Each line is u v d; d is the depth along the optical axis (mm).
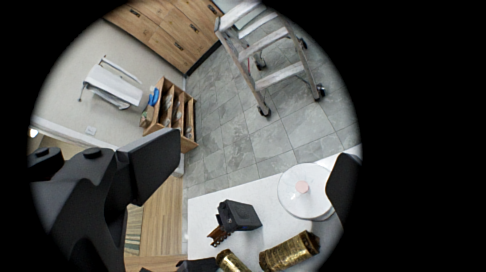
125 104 1576
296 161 988
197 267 325
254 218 323
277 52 1400
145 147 50
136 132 1684
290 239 251
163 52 2387
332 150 831
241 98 1595
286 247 243
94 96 1462
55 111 1137
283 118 1159
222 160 1512
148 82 2146
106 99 1444
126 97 1492
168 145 67
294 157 1007
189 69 2741
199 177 1688
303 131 1009
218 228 366
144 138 57
